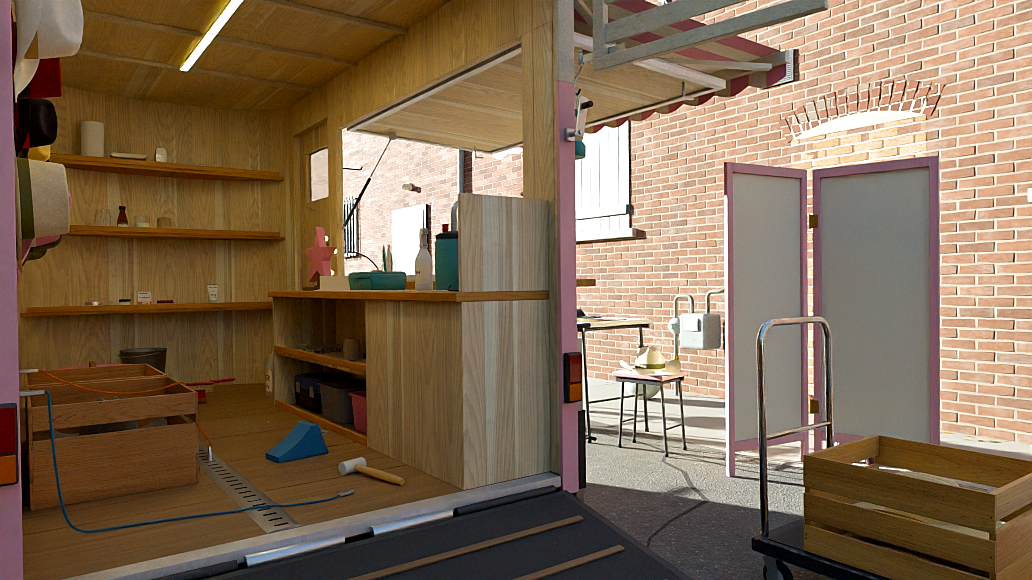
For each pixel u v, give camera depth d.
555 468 2.255
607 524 1.997
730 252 3.427
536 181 2.310
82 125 3.781
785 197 3.633
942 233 4.383
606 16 2.110
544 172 2.274
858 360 3.563
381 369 2.529
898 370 3.439
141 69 3.558
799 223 3.686
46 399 2.344
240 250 4.388
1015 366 4.075
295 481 2.186
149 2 2.724
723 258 5.741
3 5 1.348
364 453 2.542
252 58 3.407
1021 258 4.040
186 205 4.265
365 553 1.709
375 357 2.569
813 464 2.033
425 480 2.183
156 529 1.769
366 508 1.914
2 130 1.348
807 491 2.059
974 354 4.246
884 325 3.478
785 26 5.242
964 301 4.286
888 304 3.464
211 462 2.416
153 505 1.962
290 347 3.631
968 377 4.276
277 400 3.562
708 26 1.854
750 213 3.513
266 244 4.411
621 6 2.671
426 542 1.789
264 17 2.889
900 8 4.563
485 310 2.116
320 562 1.652
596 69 2.117
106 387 2.448
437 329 2.187
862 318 3.546
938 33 4.382
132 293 4.095
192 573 1.540
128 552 1.615
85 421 1.999
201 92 3.991
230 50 3.288
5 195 1.351
